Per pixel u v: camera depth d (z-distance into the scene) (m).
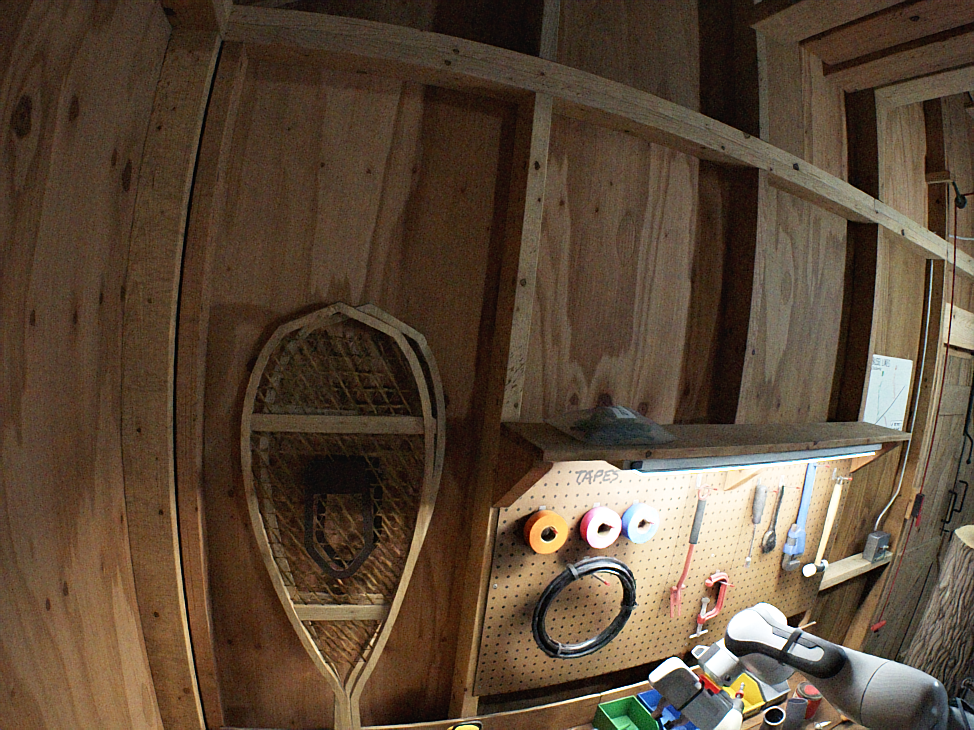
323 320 0.919
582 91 0.966
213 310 0.889
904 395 1.618
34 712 0.348
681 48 1.131
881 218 1.330
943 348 1.712
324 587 0.945
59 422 0.504
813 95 1.300
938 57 0.550
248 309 0.909
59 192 0.450
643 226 1.141
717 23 1.161
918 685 0.468
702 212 1.191
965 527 1.143
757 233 1.147
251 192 0.886
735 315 1.209
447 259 1.014
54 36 0.353
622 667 1.170
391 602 0.939
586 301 1.116
